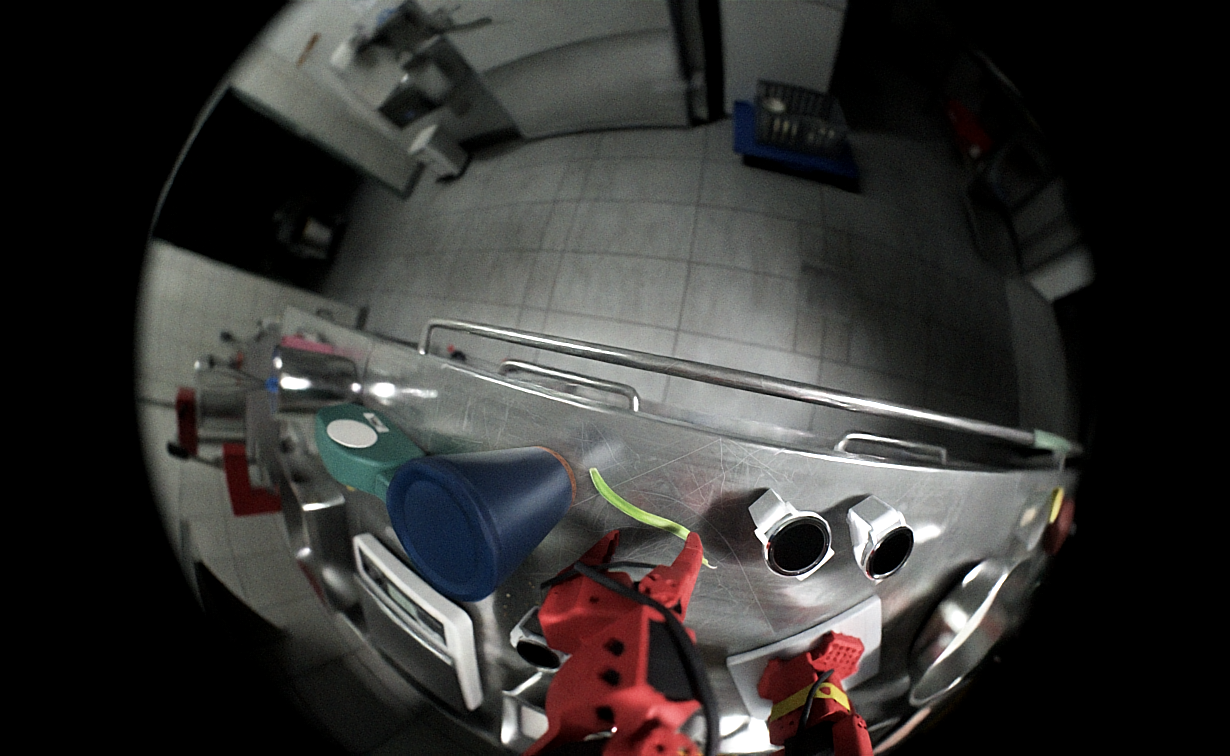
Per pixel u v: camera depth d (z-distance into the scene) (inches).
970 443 25.74
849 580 5.94
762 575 6.92
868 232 36.80
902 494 5.92
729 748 3.51
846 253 37.87
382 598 9.24
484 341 53.60
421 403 11.21
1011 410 21.16
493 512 4.53
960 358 28.78
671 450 8.29
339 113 34.71
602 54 32.49
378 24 14.25
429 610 8.21
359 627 10.08
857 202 37.69
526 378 27.95
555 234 52.45
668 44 28.46
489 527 4.23
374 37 16.66
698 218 45.45
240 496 7.84
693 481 7.99
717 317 42.76
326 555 10.15
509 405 9.90
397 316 63.61
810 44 20.95
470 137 60.71
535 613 8.24
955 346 29.42
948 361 29.83
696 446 8.11
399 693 6.59
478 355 53.60
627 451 8.62
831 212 39.11
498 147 62.60
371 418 10.61
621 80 38.39
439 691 6.99
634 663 2.25
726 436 7.98
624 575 4.58
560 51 32.04
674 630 2.95
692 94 41.03
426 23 20.69
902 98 33.06
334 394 11.55
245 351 30.29
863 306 36.34
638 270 47.04
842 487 6.69
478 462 5.50
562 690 2.34
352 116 39.27
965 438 26.45
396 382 11.93
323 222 109.74
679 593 3.95
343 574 11.11
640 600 3.63
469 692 7.32
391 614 8.28
